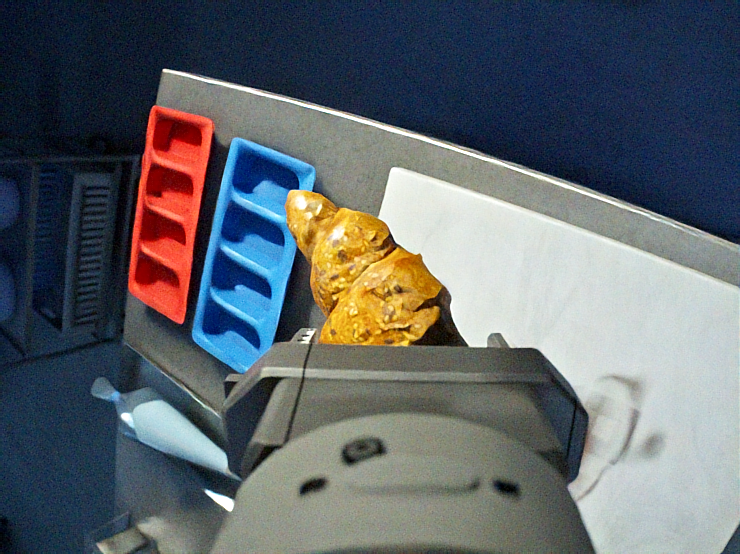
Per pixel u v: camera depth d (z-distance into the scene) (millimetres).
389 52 1513
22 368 2929
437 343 238
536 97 1331
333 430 116
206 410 725
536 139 1347
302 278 614
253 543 89
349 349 194
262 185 623
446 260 505
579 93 1276
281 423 150
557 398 175
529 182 478
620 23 1198
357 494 92
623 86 1221
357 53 1563
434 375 176
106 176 1844
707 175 1153
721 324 393
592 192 455
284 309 633
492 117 1395
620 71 1218
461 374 176
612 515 453
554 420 177
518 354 190
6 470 3374
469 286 497
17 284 1757
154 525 845
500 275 482
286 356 187
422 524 83
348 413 156
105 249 1934
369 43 1539
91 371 2494
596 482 458
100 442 2555
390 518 85
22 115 2602
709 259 409
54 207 2106
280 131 605
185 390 721
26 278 1681
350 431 114
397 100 1521
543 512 95
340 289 249
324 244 253
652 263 416
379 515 86
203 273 659
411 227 518
